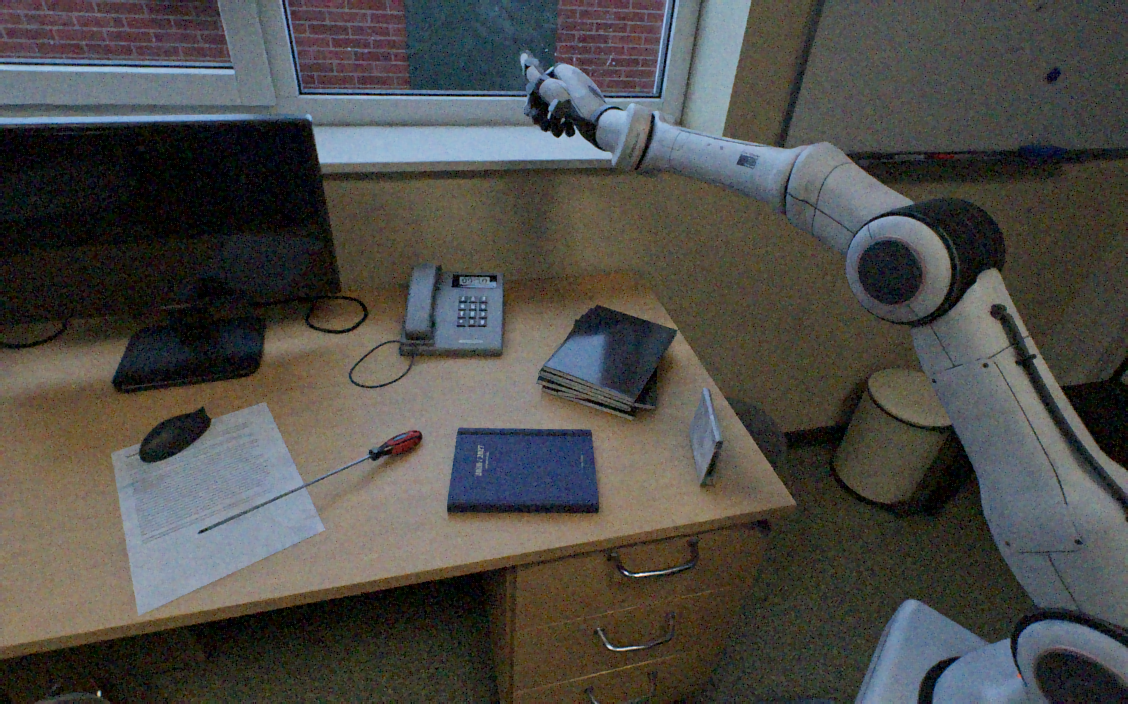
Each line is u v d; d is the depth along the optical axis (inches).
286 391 39.38
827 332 68.50
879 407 66.85
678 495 34.61
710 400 35.89
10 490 31.65
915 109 53.63
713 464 34.53
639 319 45.56
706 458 34.66
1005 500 19.22
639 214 53.31
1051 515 18.05
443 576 30.23
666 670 45.51
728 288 60.94
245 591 28.06
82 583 27.81
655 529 32.60
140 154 33.48
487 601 52.59
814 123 51.90
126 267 36.65
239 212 36.91
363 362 42.38
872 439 68.70
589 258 54.68
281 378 40.38
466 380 41.59
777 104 50.46
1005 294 19.44
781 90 49.81
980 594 63.63
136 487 32.32
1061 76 55.50
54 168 32.58
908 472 68.50
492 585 45.38
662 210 53.66
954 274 18.88
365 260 49.35
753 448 38.17
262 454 34.82
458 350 43.36
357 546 30.41
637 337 43.59
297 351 42.85
